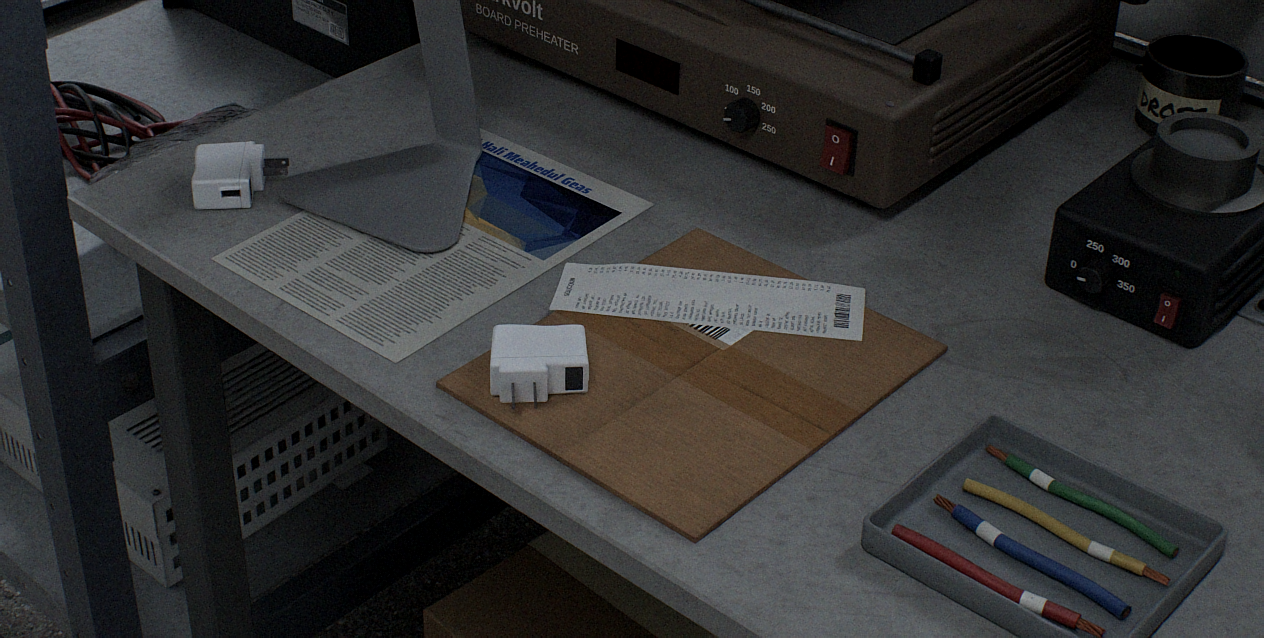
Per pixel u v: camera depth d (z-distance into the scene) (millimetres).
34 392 1414
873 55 1254
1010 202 1255
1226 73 1349
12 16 1246
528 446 1019
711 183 1277
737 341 1101
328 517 1824
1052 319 1130
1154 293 1101
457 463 1028
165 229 1220
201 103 1812
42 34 1270
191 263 1183
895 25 1290
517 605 1557
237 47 1924
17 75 1267
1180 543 942
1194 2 1508
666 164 1300
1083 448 1017
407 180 1266
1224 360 1091
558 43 1381
